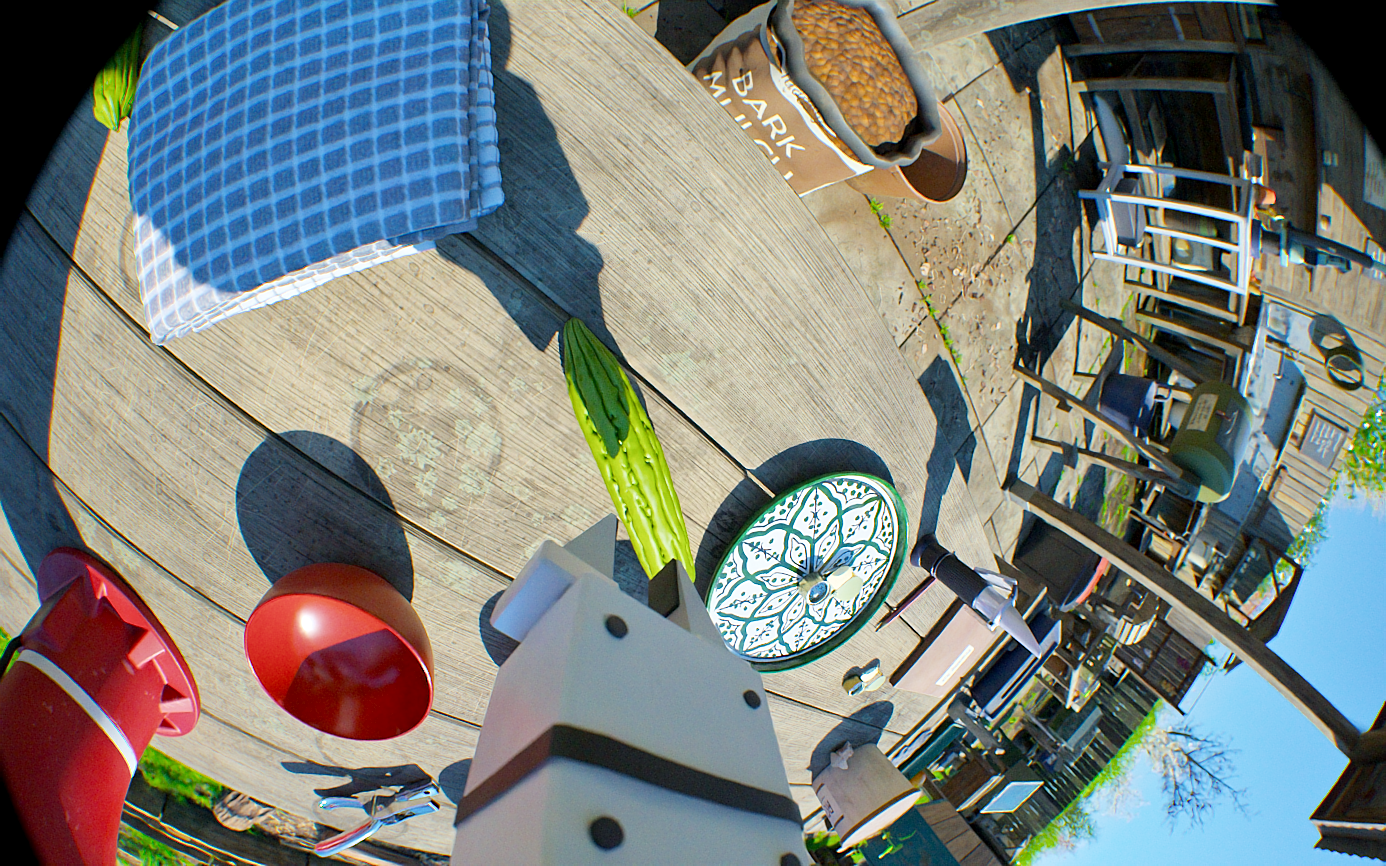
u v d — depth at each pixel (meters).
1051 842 6.702
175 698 0.153
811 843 3.672
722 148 0.187
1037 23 0.710
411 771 0.304
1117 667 5.452
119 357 0.080
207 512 0.150
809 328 0.262
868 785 0.562
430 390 0.193
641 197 0.188
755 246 0.224
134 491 0.112
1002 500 1.938
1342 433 0.824
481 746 0.095
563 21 0.119
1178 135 0.856
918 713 0.678
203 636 0.170
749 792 0.085
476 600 0.260
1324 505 1.619
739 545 0.311
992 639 0.669
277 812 1.046
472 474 0.224
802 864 0.080
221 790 0.894
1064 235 1.296
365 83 0.072
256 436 0.154
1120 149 1.064
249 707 0.207
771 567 0.335
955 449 1.583
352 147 0.085
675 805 0.072
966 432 1.566
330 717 0.190
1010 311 1.367
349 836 0.245
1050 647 1.337
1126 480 2.936
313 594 0.150
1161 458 1.063
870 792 0.551
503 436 0.222
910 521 0.396
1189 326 1.502
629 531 0.249
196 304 0.074
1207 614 0.945
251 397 0.144
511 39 0.116
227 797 0.877
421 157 0.101
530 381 0.214
